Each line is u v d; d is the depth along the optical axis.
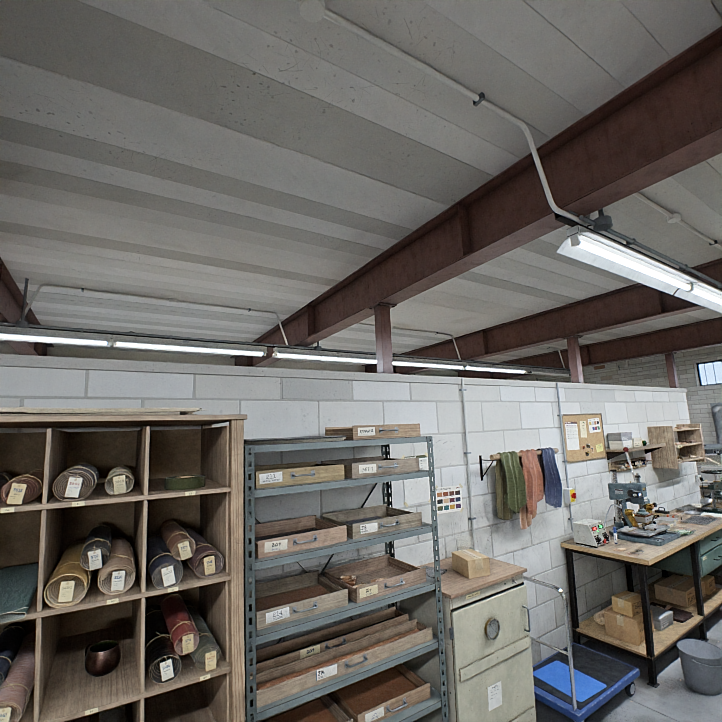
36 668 1.076
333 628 2.061
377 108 1.451
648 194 2.061
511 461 2.893
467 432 2.881
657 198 2.100
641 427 4.344
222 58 1.221
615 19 1.131
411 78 1.326
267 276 2.987
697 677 2.536
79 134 1.496
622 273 2.040
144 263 2.665
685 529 3.409
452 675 2.004
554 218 1.662
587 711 2.253
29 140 1.503
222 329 4.409
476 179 1.901
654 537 3.101
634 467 4.090
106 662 1.282
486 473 2.958
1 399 1.572
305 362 6.646
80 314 3.667
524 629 2.279
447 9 1.097
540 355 6.838
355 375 2.471
